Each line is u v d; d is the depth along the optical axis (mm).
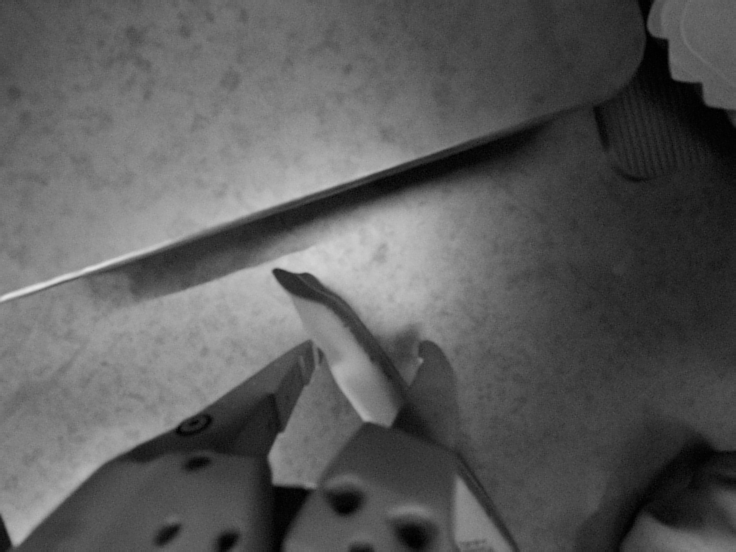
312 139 90
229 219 91
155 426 143
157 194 90
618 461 149
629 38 91
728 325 148
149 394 142
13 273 90
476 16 90
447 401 75
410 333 144
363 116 90
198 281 141
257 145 90
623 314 146
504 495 149
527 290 145
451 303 144
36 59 87
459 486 92
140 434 143
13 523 143
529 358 146
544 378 147
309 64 89
